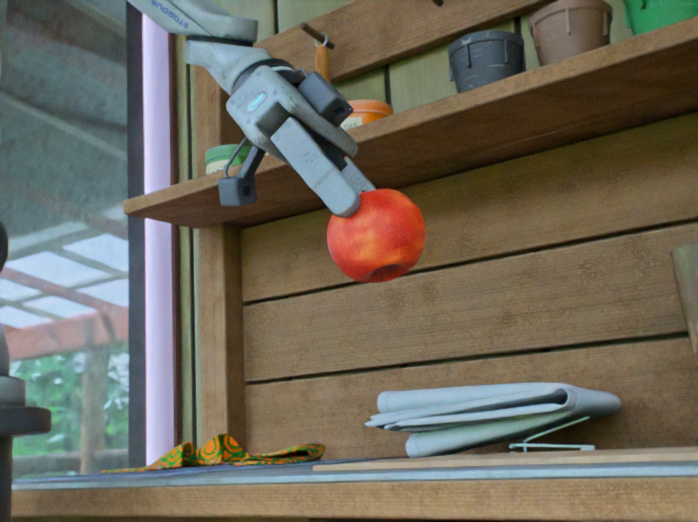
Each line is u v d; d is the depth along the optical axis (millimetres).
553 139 1032
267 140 691
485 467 599
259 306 1312
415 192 1161
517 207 1067
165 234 1473
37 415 717
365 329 1187
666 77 868
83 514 800
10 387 719
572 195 1025
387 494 602
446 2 1162
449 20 1156
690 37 788
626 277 975
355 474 618
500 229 1078
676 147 958
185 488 723
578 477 520
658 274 954
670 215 953
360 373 1184
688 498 483
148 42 1557
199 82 1396
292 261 1281
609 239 992
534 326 1036
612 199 995
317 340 1236
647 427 944
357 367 1188
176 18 774
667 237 953
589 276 1001
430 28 1173
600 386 980
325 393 1217
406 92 1219
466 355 1088
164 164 1495
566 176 1032
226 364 1293
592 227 1006
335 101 714
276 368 1277
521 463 601
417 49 1193
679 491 486
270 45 1355
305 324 1253
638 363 957
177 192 1190
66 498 817
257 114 691
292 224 1289
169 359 1433
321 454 1085
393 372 1151
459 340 1096
